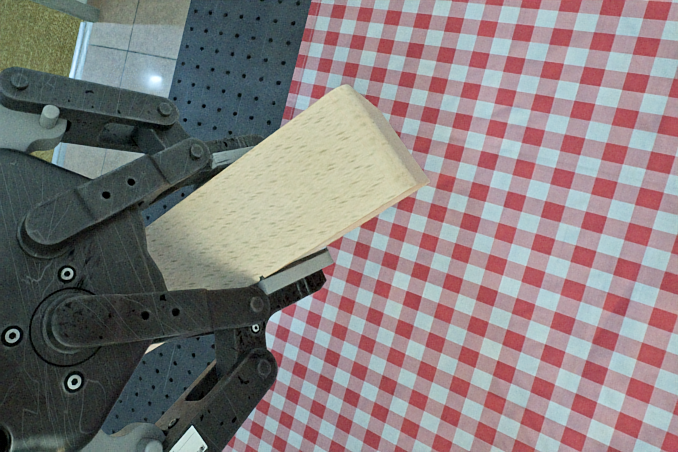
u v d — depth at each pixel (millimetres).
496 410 414
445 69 452
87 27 1867
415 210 459
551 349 396
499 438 411
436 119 454
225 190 160
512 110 422
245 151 173
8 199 119
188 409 126
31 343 107
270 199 152
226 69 579
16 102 133
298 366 509
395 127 473
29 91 135
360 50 496
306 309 509
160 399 601
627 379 370
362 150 140
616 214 379
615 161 382
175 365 593
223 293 140
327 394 491
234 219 158
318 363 498
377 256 474
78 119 146
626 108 380
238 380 130
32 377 104
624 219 377
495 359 416
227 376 130
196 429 117
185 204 167
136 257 131
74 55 1891
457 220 439
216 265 160
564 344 392
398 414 455
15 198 120
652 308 365
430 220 451
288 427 511
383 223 473
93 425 107
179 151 155
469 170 437
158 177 140
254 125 555
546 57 411
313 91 520
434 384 440
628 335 371
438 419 437
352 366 480
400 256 463
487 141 430
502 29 429
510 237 416
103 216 125
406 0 474
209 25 596
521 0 423
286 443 511
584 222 390
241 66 569
